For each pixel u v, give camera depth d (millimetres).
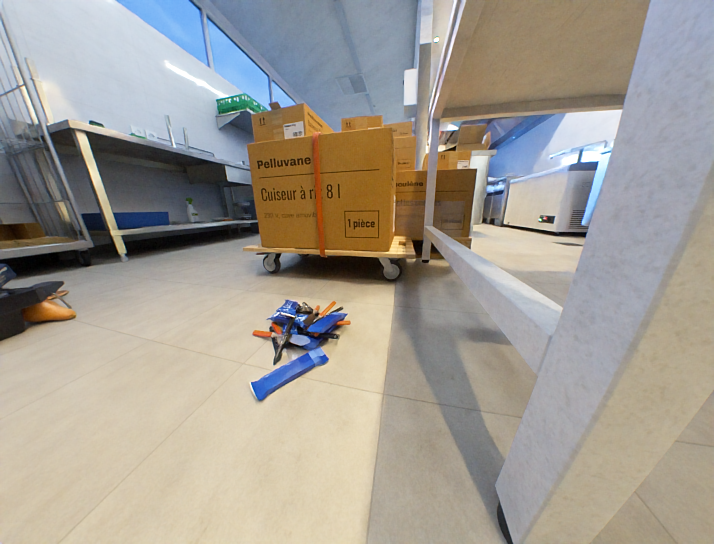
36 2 1022
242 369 344
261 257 1207
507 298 182
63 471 193
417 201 1068
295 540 156
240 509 173
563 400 110
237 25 2335
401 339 427
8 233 875
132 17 1439
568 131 2621
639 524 155
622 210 84
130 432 235
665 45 68
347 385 313
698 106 60
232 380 320
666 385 78
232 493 184
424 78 1547
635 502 168
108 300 613
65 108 1172
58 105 1143
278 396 293
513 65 556
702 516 155
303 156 659
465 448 222
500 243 1616
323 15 2254
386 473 201
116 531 155
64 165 1189
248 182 2047
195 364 352
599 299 93
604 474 98
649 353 76
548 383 123
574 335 107
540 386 130
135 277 844
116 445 220
